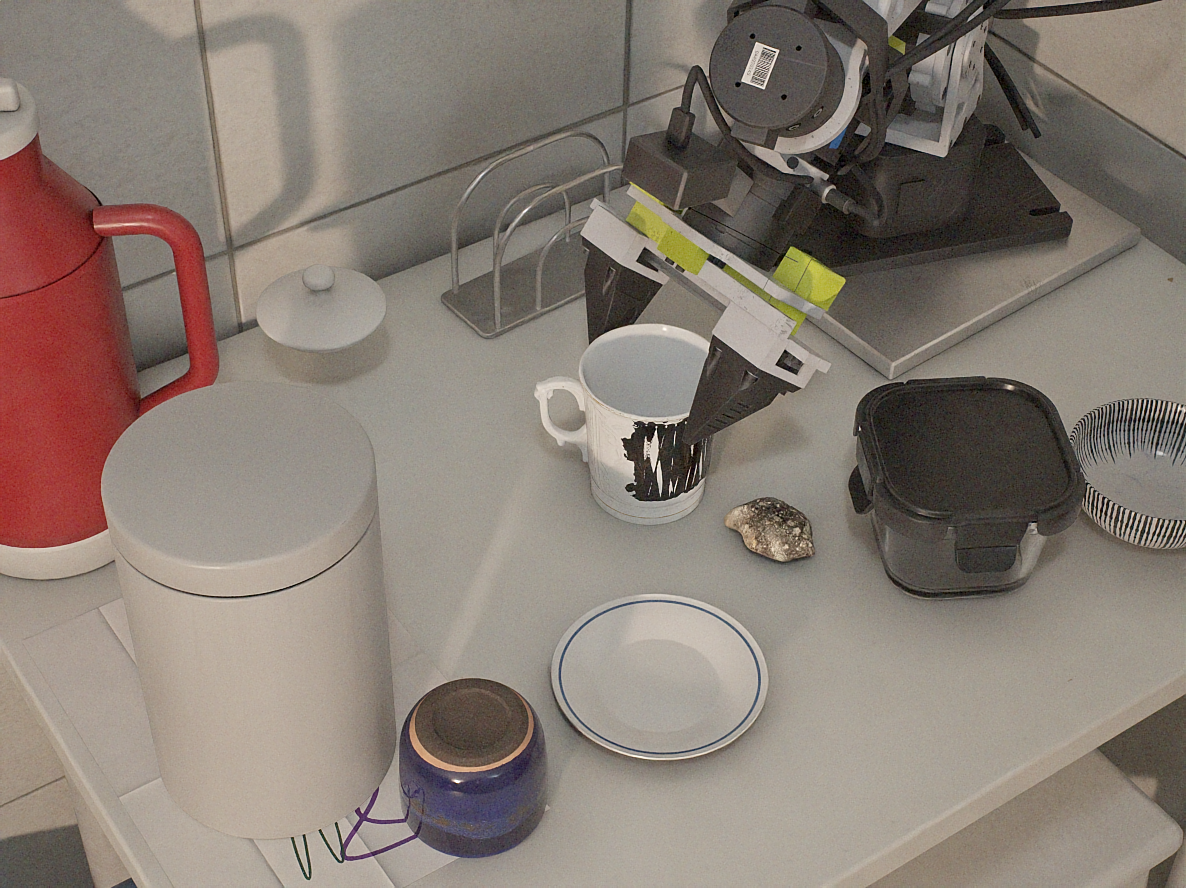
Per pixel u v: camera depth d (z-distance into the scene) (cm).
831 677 106.7
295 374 124.2
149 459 89.0
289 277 120.0
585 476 117.9
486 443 119.9
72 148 113.1
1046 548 114.2
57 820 146.1
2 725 137.0
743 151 102.5
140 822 98.8
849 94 102.0
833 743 103.4
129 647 107.3
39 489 106.0
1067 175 144.1
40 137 111.5
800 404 123.0
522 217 122.8
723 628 107.5
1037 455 108.0
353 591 90.0
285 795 95.9
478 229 135.7
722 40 99.1
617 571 112.2
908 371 125.6
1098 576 112.6
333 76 120.9
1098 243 133.5
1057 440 108.7
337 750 95.5
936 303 128.4
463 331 127.7
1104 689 106.4
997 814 137.2
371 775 99.2
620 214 115.8
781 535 111.6
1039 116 144.3
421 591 110.8
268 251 126.0
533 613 109.7
